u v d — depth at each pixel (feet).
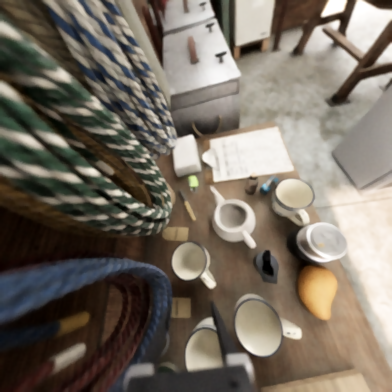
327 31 5.997
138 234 0.657
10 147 0.274
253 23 6.561
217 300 1.298
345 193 3.912
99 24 0.509
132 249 1.442
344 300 1.139
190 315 1.288
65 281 0.313
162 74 1.258
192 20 2.667
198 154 2.054
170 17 2.970
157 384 0.284
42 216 0.459
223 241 1.498
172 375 0.300
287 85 6.125
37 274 0.276
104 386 0.477
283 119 5.397
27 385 0.305
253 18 6.426
